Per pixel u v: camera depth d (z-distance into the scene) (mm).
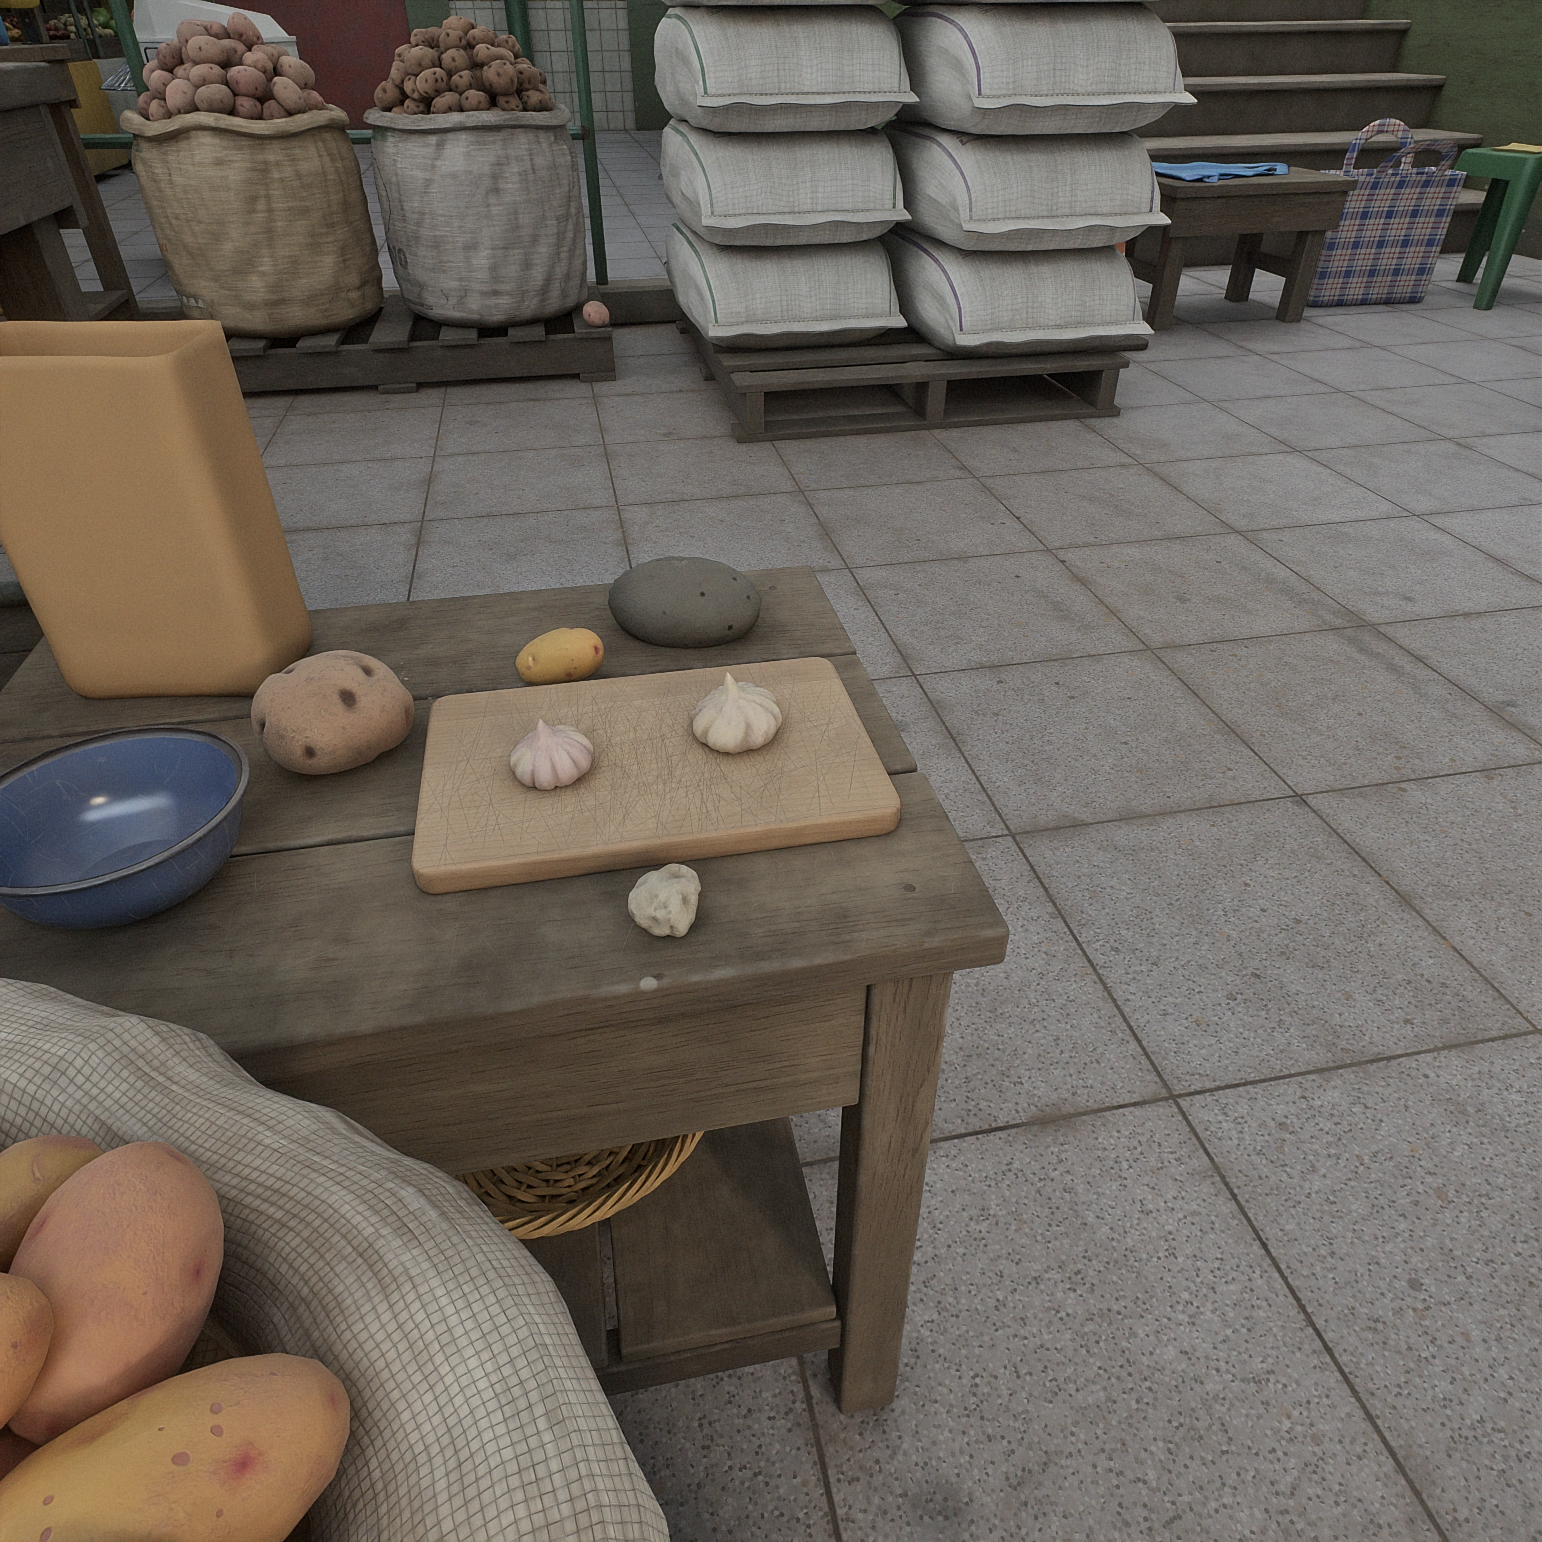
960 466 2384
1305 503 2190
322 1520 197
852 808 517
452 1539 179
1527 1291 839
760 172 2465
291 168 2593
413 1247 224
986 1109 979
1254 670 1633
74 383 525
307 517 2156
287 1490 178
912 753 1454
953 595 1851
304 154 2602
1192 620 1770
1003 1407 770
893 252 2812
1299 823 1323
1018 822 1328
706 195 2461
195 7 3904
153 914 464
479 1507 182
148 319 3210
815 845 519
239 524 588
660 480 2321
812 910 481
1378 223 3523
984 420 2611
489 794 528
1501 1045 1038
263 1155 249
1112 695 1575
